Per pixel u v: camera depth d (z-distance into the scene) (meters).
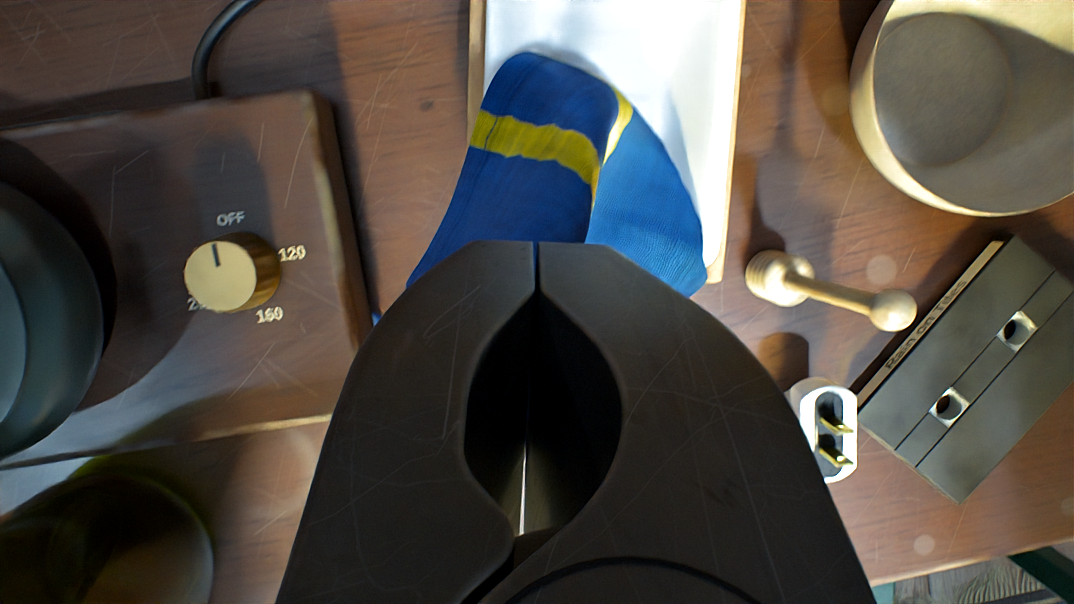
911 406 0.312
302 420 0.280
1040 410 0.315
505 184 0.230
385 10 0.294
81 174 0.264
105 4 0.290
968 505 0.333
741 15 0.263
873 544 0.334
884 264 0.316
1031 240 0.317
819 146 0.308
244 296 0.252
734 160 0.307
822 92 0.305
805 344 0.320
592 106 0.226
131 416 0.277
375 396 0.097
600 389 0.111
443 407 0.096
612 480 0.088
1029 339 0.311
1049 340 0.310
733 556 0.080
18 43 0.291
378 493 0.084
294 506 0.322
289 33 0.294
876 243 0.315
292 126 0.264
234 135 0.264
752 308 0.317
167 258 0.269
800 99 0.305
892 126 0.304
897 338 0.321
